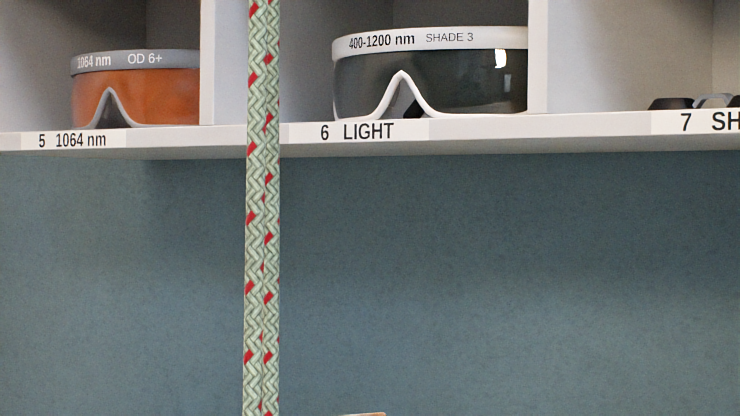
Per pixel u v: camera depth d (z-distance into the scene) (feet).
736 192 3.371
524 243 3.681
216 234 4.253
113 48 4.295
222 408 4.235
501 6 3.689
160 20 4.342
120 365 4.465
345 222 3.994
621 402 3.529
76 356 4.572
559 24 2.998
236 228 4.211
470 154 3.772
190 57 3.724
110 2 4.287
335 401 4.008
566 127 2.941
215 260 4.254
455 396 3.792
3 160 4.767
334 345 4.012
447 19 3.779
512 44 3.220
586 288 3.583
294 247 4.092
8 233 4.751
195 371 4.295
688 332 3.434
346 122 3.246
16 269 4.729
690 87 3.314
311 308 4.057
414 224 3.867
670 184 3.462
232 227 4.219
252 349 1.534
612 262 3.545
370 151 3.658
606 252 3.554
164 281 4.366
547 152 3.609
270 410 1.786
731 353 3.374
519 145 3.271
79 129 3.893
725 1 3.357
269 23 1.792
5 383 4.754
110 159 4.495
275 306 1.789
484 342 3.745
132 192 4.442
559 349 3.624
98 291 4.520
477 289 3.757
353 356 3.975
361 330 3.961
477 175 3.760
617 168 3.539
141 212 4.421
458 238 3.791
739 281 3.365
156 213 4.386
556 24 2.991
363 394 3.956
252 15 1.536
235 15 3.514
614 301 3.541
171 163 4.354
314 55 3.686
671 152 3.461
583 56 3.051
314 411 4.048
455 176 3.797
